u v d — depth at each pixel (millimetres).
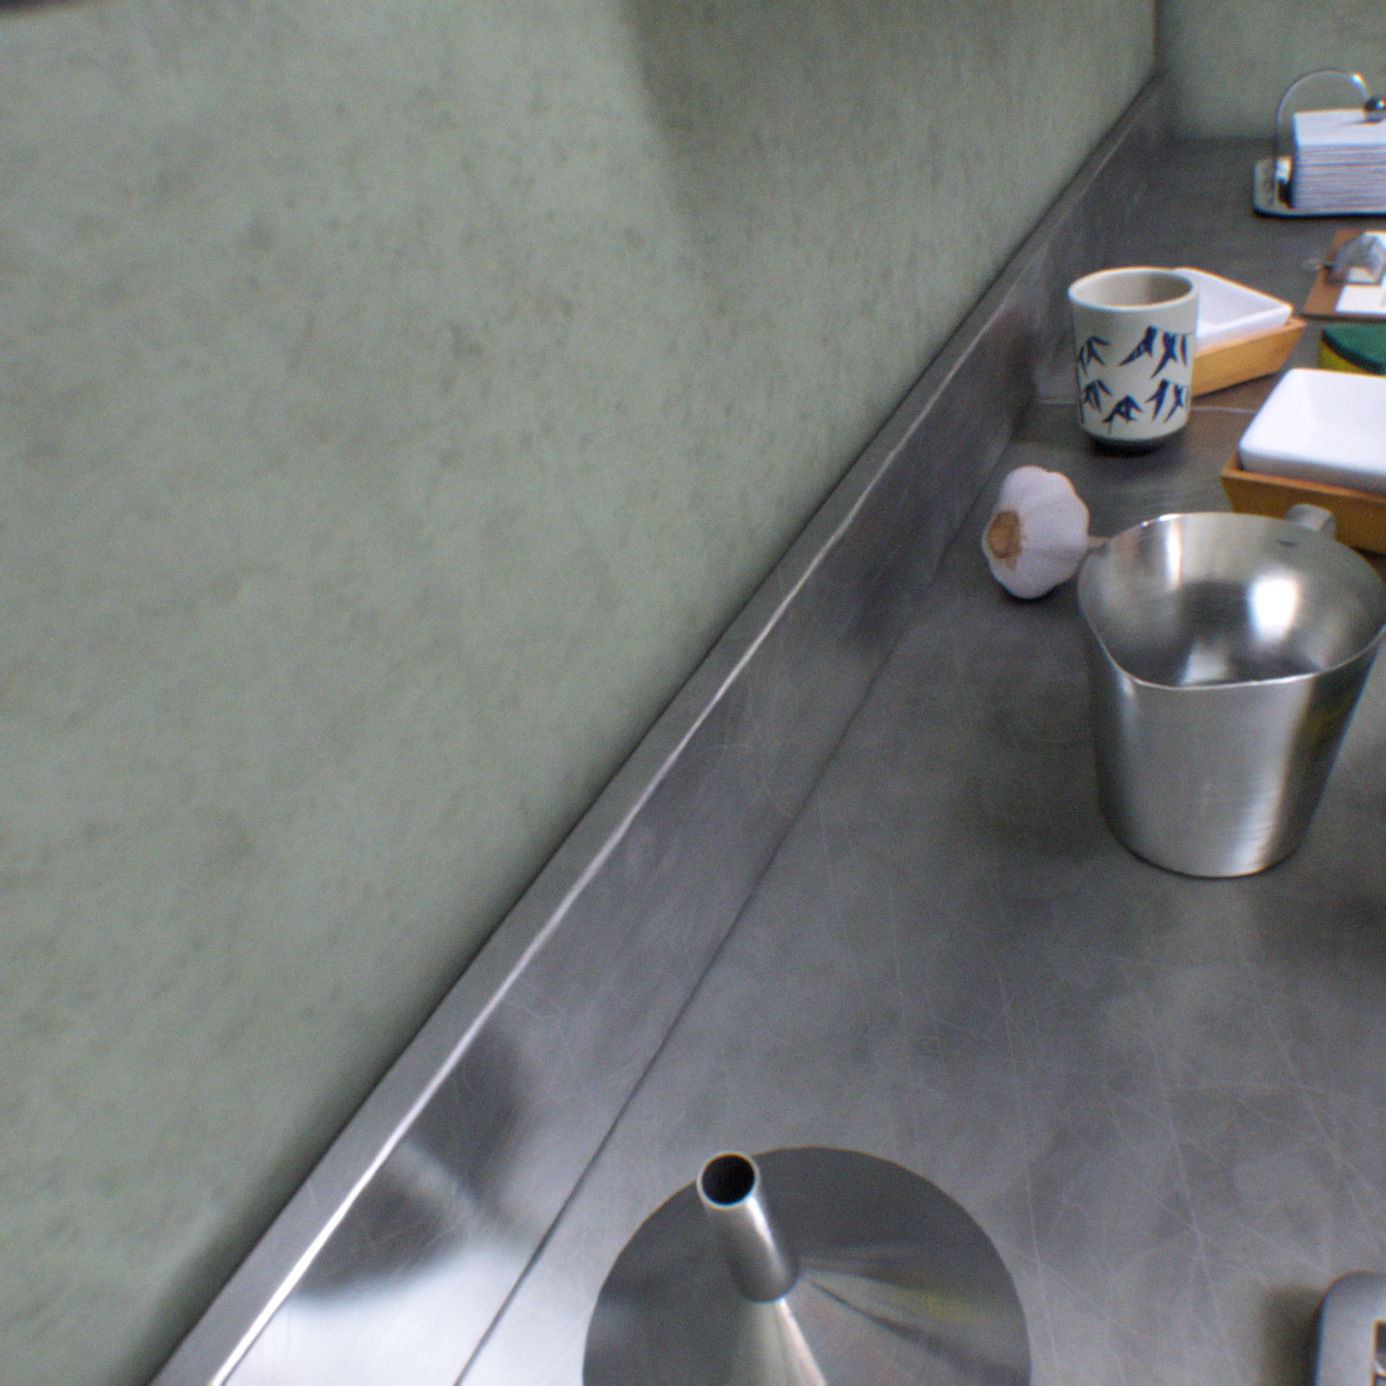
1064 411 664
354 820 239
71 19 153
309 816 227
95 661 177
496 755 282
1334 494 461
